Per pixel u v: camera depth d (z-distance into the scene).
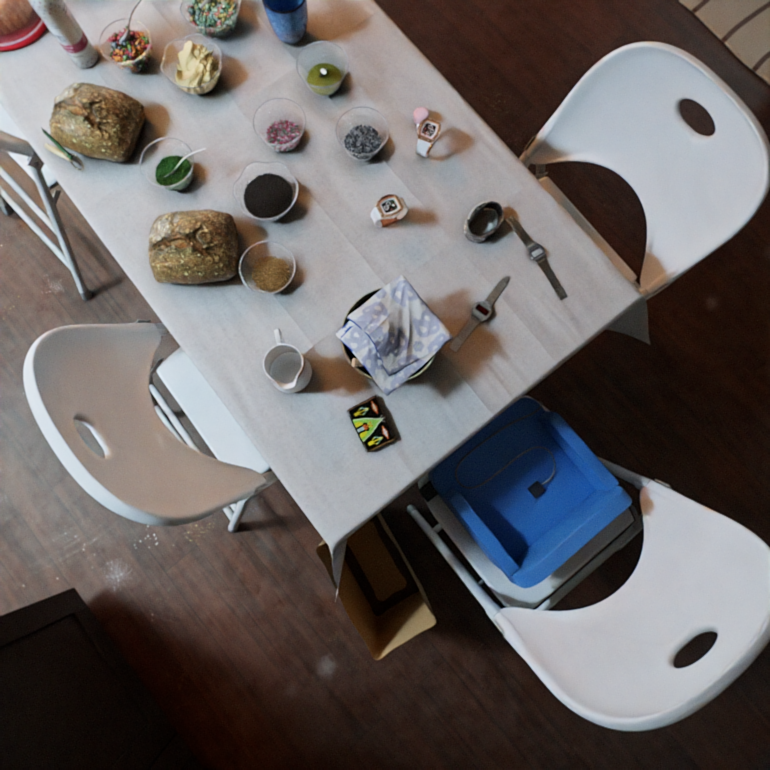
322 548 1.399
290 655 1.578
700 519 1.001
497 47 1.932
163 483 0.958
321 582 1.613
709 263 1.787
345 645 1.582
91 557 1.627
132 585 1.613
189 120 1.059
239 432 1.268
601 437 1.687
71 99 0.971
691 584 0.940
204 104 1.065
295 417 0.956
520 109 1.888
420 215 1.023
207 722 1.547
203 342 0.980
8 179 1.519
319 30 1.094
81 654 1.369
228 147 1.049
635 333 1.182
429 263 1.006
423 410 0.958
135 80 1.075
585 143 1.182
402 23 1.950
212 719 1.548
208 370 0.971
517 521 1.134
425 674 1.568
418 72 1.077
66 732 1.160
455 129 1.055
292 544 1.632
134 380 1.085
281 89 1.071
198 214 0.946
